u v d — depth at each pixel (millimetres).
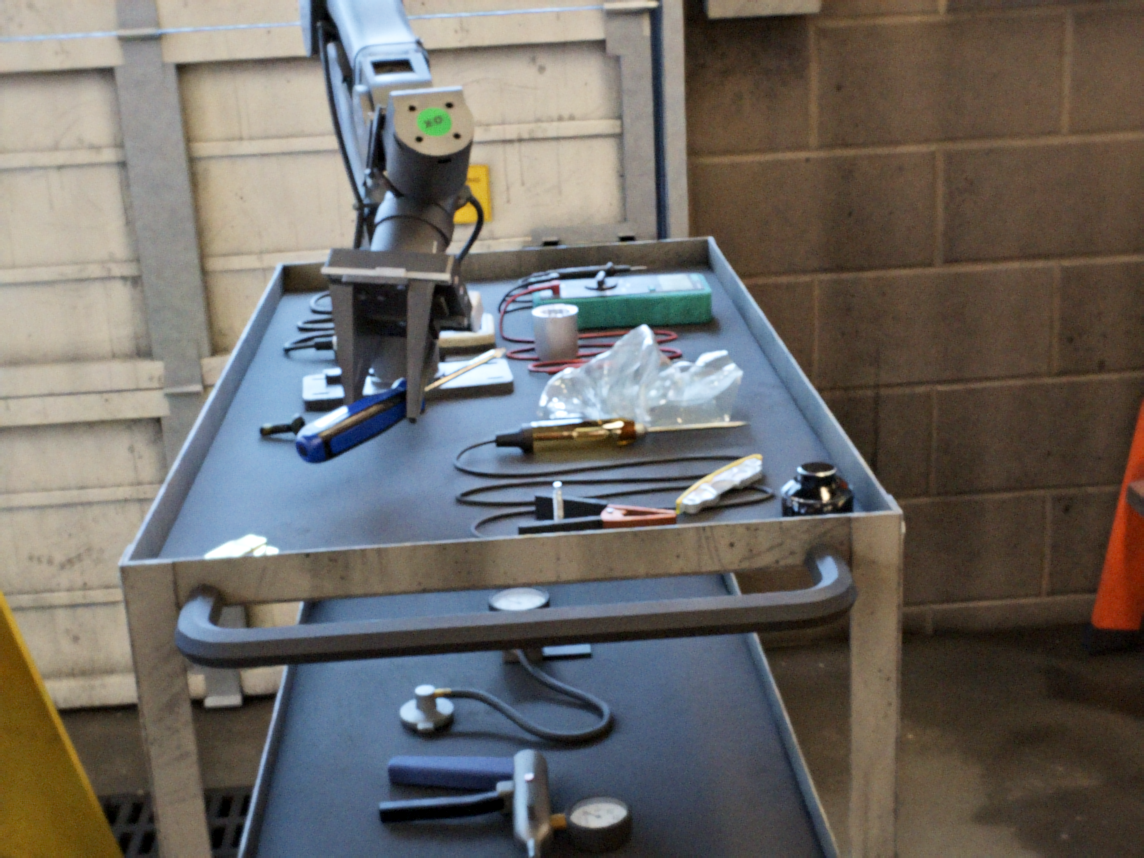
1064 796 2409
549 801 1471
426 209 1261
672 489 1215
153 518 1137
